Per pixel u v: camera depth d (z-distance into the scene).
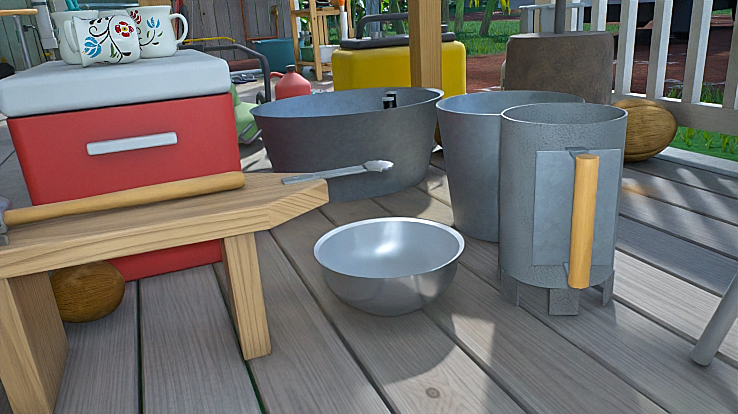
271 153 1.446
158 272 1.078
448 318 0.866
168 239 0.682
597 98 1.362
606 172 0.742
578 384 0.697
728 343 0.758
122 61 1.042
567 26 1.970
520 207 0.834
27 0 4.485
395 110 1.370
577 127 0.754
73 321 0.900
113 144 0.956
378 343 0.813
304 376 0.750
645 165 1.574
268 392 0.722
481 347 0.787
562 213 0.769
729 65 1.450
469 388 0.704
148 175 1.014
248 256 0.747
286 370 0.765
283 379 0.746
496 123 1.017
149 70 0.962
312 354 0.797
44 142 0.932
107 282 0.900
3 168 2.061
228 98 1.031
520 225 0.843
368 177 1.423
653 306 0.861
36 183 0.946
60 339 0.808
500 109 1.285
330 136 1.348
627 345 0.772
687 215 1.204
